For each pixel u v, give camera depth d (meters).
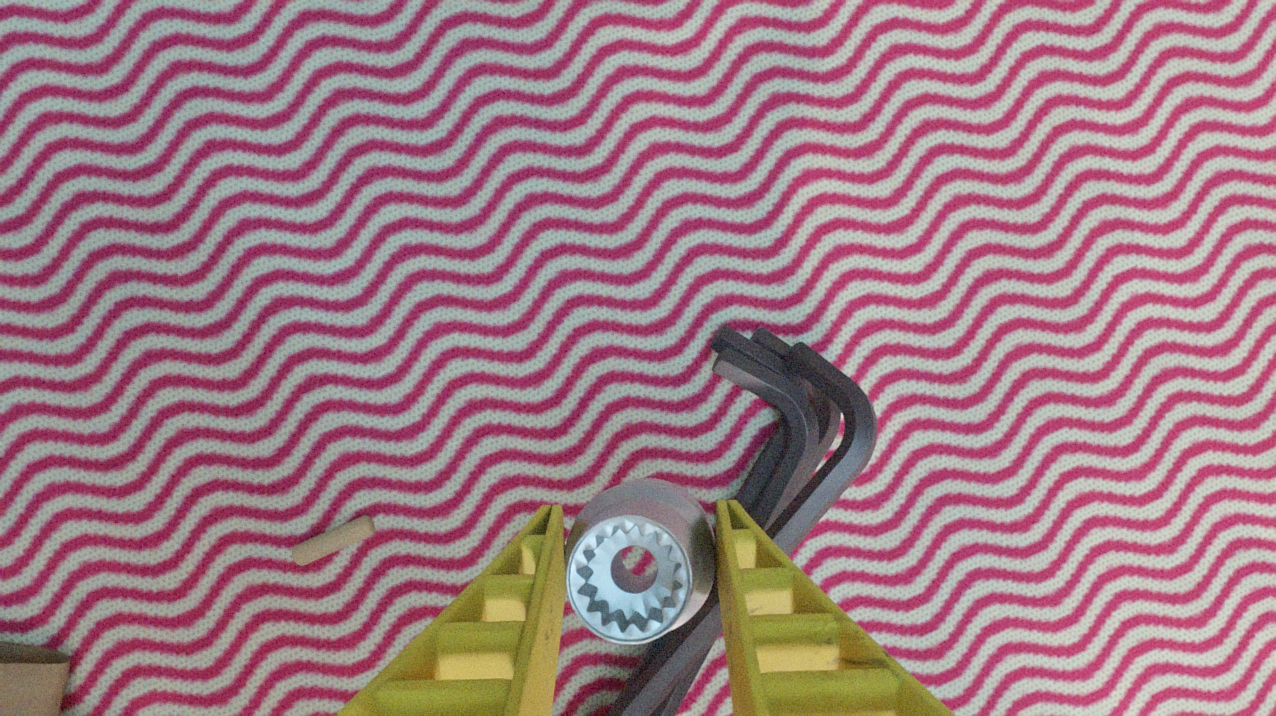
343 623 0.315
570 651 0.319
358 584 0.315
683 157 0.322
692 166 0.322
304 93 0.315
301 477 0.314
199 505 0.312
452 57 0.318
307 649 0.314
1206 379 0.333
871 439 0.278
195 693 0.312
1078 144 0.331
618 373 0.321
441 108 0.317
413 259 0.317
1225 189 0.334
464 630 0.128
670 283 0.322
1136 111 0.332
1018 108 0.329
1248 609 0.334
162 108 0.312
